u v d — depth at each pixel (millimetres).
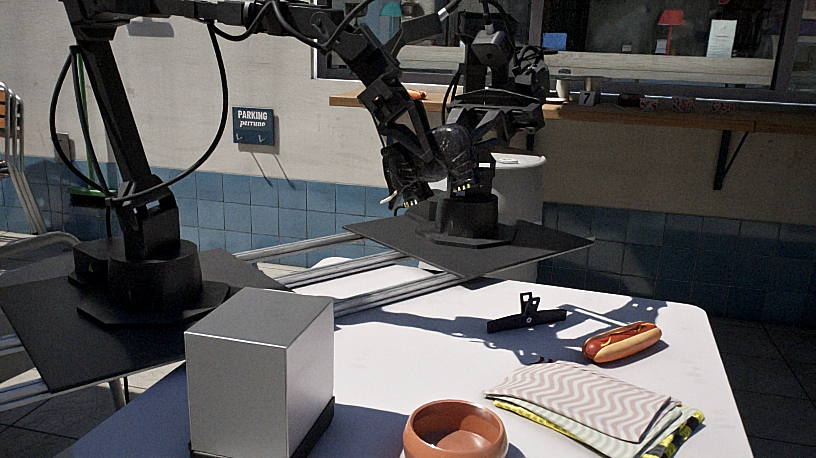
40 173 3671
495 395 816
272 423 633
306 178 3296
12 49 3511
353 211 3276
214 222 3484
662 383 876
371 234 1388
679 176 2868
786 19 2706
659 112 2514
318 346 691
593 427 736
